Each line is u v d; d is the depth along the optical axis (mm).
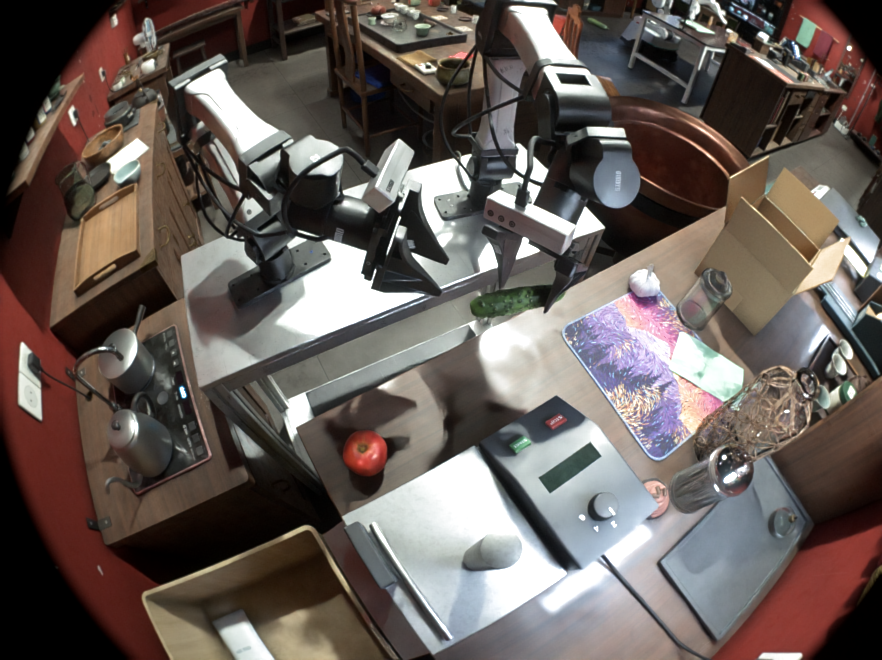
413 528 436
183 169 1985
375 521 436
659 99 3332
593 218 895
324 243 797
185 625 526
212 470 717
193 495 681
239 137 444
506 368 699
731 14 4950
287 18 3360
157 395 775
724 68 2582
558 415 502
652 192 1262
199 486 694
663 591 506
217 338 665
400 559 415
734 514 566
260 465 945
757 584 492
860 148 4408
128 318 891
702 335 768
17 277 563
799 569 469
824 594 343
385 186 400
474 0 4752
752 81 2426
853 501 455
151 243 855
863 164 3958
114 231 866
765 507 570
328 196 429
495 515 451
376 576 367
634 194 411
